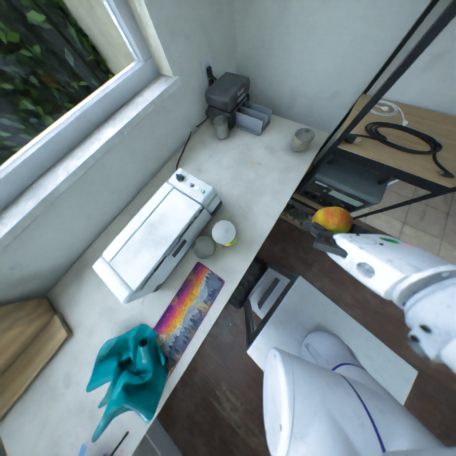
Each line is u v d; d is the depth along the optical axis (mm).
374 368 385
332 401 218
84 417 326
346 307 914
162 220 336
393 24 333
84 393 343
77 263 472
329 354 355
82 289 438
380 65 397
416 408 718
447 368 753
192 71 476
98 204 453
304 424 196
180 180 365
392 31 342
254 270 653
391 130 391
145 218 344
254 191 479
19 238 337
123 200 522
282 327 447
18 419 340
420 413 710
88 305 418
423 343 103
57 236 403
